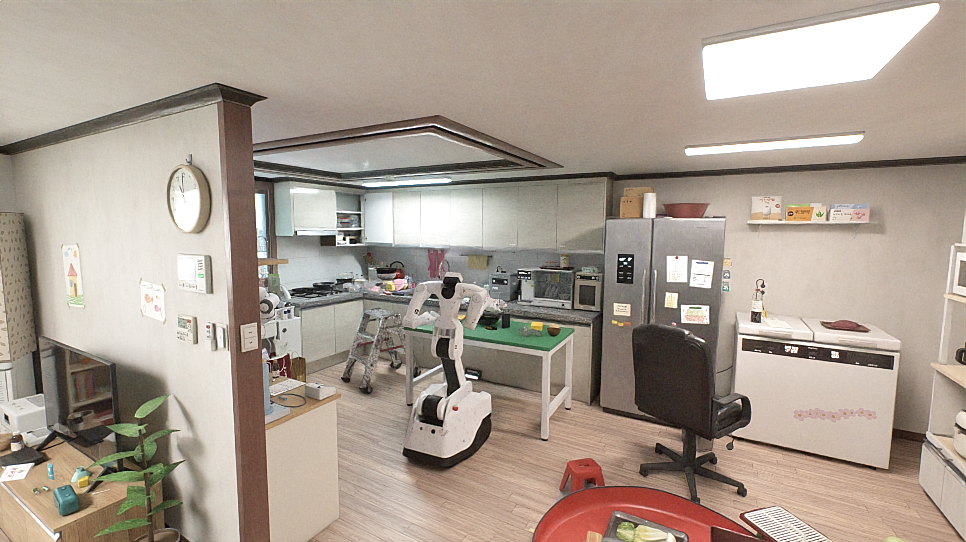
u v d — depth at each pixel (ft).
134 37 4.007
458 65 4.624
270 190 15.554
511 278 15.374
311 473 7.271
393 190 17.671
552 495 8.570
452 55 4.358
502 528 7.619
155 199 6.615
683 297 11.055
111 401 6.352
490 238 15.526
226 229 5.649
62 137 8.138
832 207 11.108
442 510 8.091
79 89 5.557
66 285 8.806
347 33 3.883
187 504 6.894
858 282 11.222
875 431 9.418
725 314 12.830
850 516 8.024
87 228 8.036
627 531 7.454
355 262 19.455
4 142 9.191
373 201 18.099
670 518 7.904
